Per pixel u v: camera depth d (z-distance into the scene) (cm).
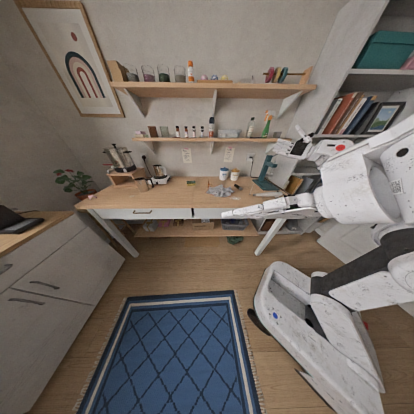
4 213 54.0
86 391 60.9
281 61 71.7
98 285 88.9
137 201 75.0
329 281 48.7
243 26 63.1
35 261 55.7
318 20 62.3
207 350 72.7
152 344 74.6
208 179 114.0
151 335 78.0
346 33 57.0
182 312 88.3
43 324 58.3
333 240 130.1
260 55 69.9
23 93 77.0
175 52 68.6
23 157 76.8
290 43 67.2
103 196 81.0
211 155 109.9
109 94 79.0
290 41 66.7
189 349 73.0
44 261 58.8
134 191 88.5
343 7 58.1
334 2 58.9
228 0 58.0
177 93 73.9
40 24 60.5
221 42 66.5
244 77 76.0
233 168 119.3
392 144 9.3
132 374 65.2
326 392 50.9
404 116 76.6
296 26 63.4
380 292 34.5
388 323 83.9
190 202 74.2
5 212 54.2
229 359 69.8
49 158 89.8
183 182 106.3
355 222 11.7
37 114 83.5
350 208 11.0
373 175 12.2
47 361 59.7
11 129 72.1
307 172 98.3
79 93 78.4
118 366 67.5
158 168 97.5
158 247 140.3
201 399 59.1
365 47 55.4
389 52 55.5
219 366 67.6
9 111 71.4
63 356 66.5
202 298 96.0
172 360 69.4
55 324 63.0
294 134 89.8
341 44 59.1
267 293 70.9
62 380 63.8
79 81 74.6
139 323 83.0
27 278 53.1
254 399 59.2
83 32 62.4
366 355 43.7
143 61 70.7
